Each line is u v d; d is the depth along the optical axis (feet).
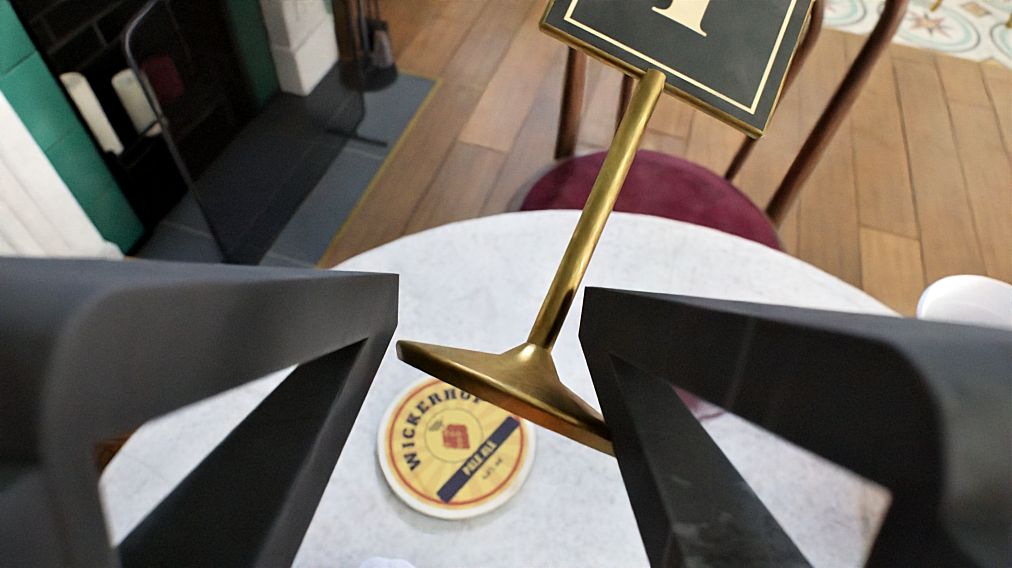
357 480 1.092
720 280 1.406
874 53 2.371
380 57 5.579
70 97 3.561
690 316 0.214
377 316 0.317
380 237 4.628
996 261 4.747
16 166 3.115
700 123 5.631
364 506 1.065
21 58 3.190
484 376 0.285
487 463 1.114
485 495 1.078
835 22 6.885
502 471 1.106
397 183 4.987
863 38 6.704
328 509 1.059
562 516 1.069
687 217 2.705
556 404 0.289
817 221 4.927
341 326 0.259
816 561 1.037
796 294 1.390
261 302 0.181
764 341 0.167
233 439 0.243
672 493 0.236
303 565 1.002
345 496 1.074
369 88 5.679
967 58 6.571
